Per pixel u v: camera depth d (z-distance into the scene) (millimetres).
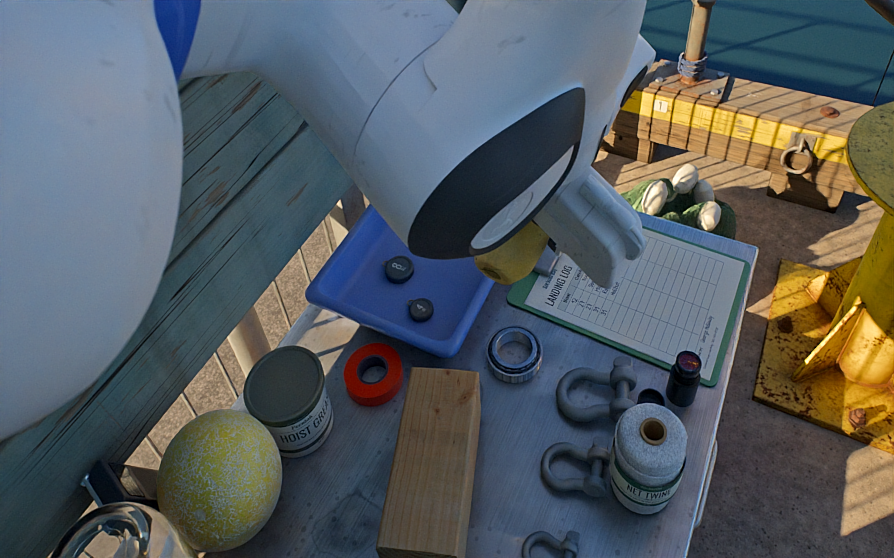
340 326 966
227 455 686
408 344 927
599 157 2576
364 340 945
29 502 657
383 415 861
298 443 810
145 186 138
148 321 741
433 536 658
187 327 800
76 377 142
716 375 849
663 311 923
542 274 987
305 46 313
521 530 746
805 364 1783
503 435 826
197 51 269
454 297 977
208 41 270
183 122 716
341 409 873
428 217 296
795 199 2300
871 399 1767
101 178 127
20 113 113
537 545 733
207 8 257
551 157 303
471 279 998
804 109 2165
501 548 734
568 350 902
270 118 843
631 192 2123
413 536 660
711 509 1637
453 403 757
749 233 2239
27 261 115
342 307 922
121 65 136
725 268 965
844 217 2248
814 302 1997
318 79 313
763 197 2348
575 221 460
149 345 751
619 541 727
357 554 744
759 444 1737
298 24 310
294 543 759
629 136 2490
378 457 822
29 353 123
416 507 680
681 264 977
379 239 1067
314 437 820
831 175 2170
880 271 1603
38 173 115
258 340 1090
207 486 670
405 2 307
